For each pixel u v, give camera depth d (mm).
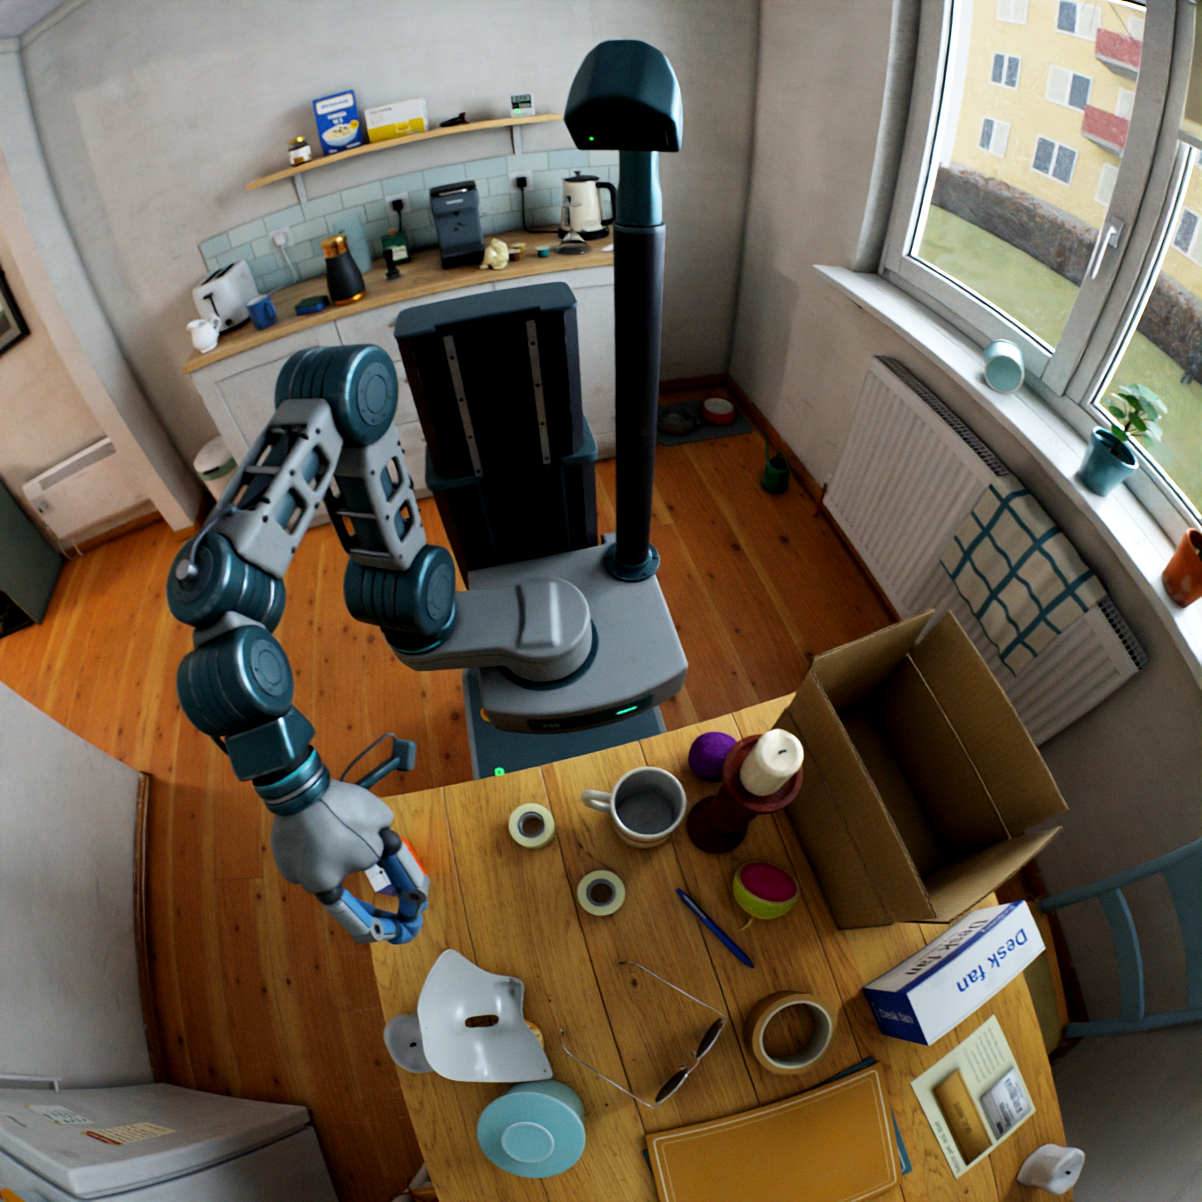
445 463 692
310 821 324
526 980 495
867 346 1426
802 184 1389
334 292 1278
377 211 1454
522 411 656
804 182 1374
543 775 653
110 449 1650
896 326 1125
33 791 775
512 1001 468
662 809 615
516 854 590
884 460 1394
